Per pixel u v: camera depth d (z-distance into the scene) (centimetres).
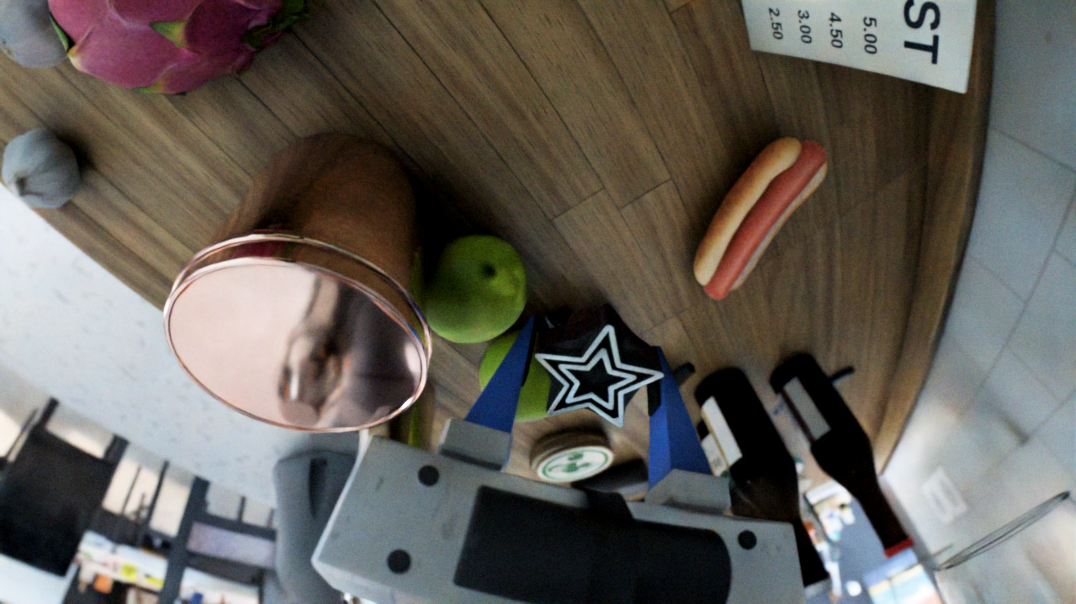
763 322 36.8
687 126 24.3
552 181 26.1
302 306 14.7
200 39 13.5
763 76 22.5
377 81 21.5
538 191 26.4
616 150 25.1
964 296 30.0
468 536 9.0
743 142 25.2
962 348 32.9
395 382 17.7
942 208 27.3
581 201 27.2
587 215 27.8
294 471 61.9
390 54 20.7
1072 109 12.9
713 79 22.5
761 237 25.6
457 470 11.4
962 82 11.4
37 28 13.7
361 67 21.0
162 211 24.7
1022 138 17.3
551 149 24.8
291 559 52.8
